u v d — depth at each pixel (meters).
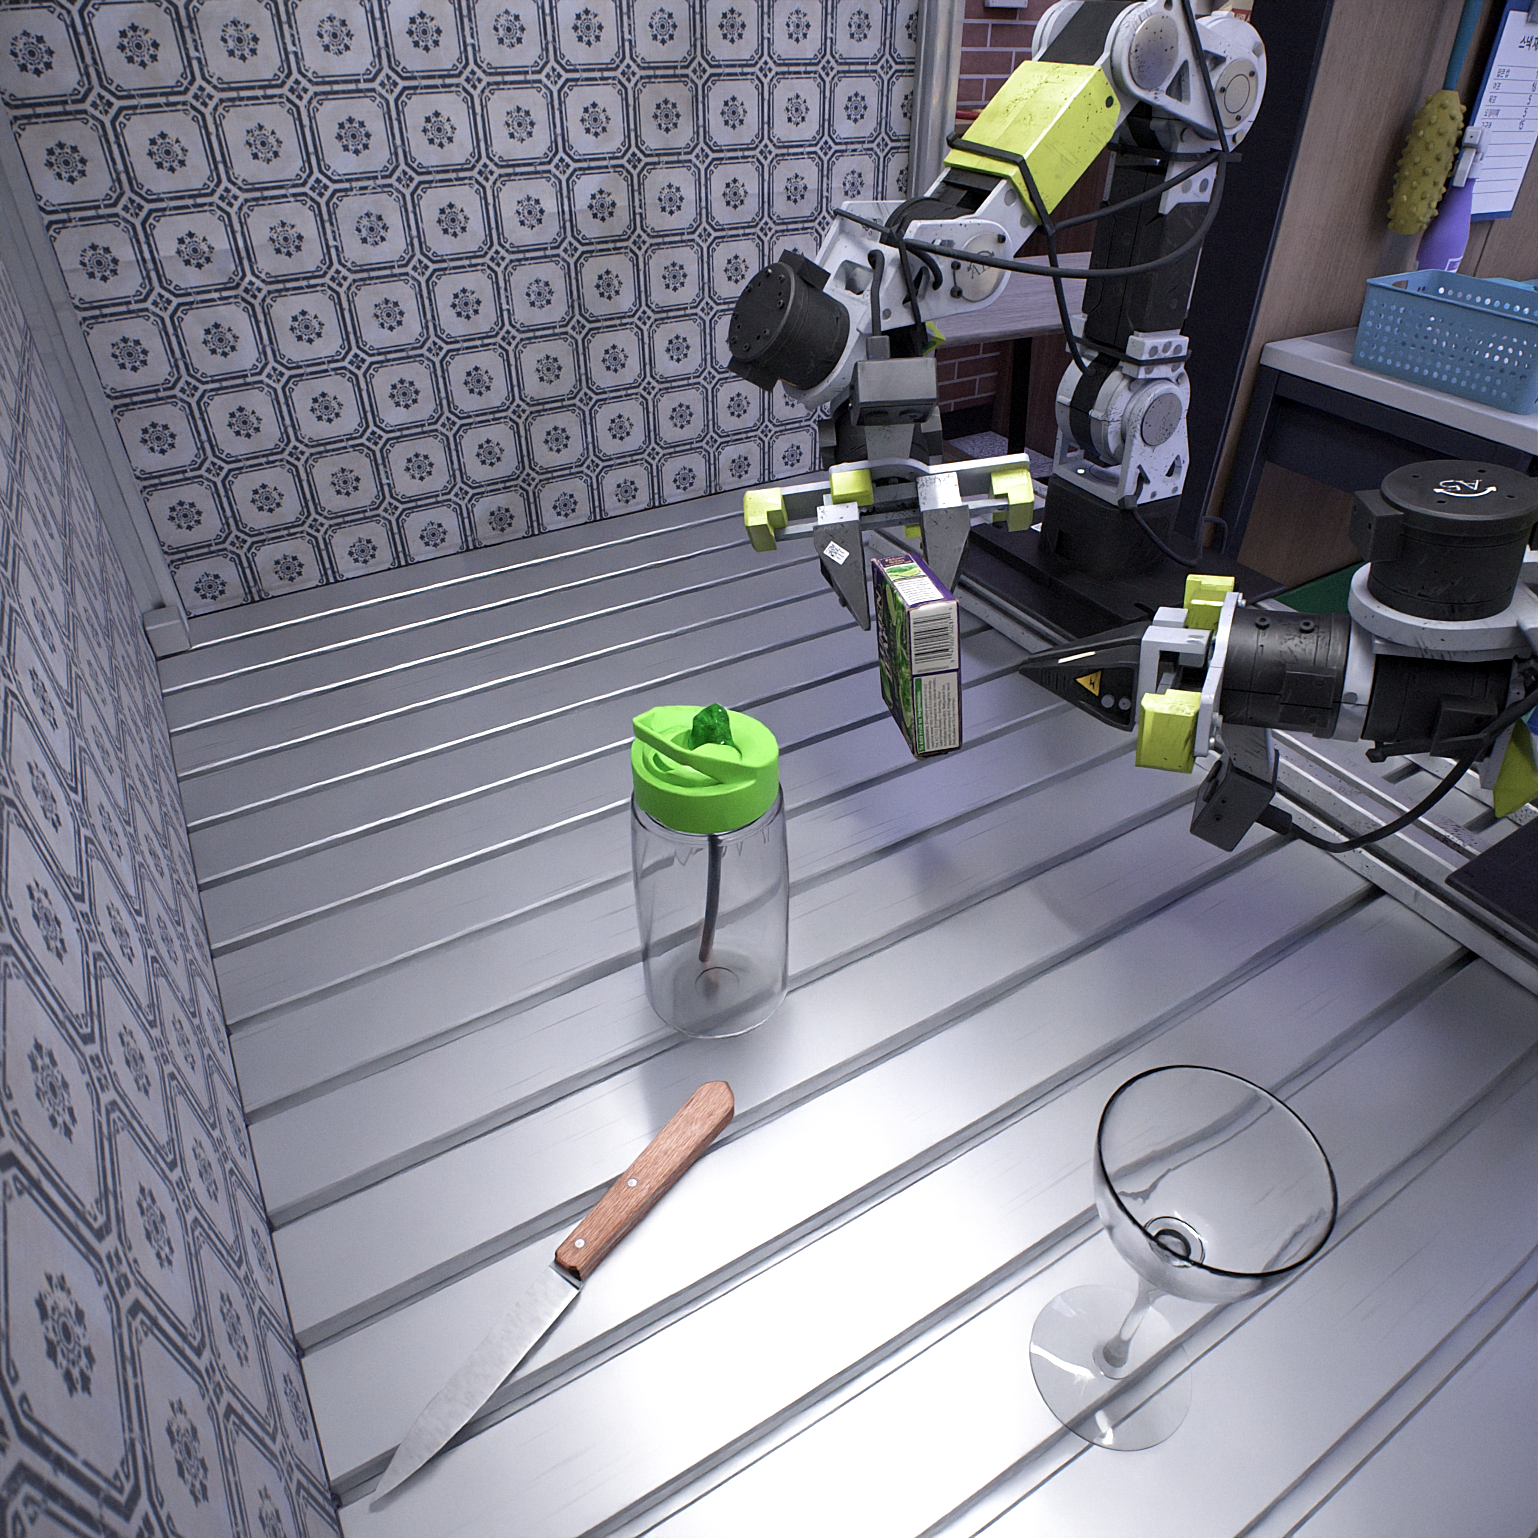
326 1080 0.476
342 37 0.673
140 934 0.380
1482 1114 0.474
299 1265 0.403
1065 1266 0.406
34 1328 0.171
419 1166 0.440
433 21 0.695
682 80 0.803
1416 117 1.243
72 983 0.271
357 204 0.733
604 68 0.769
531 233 0.808
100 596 0.588
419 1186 0.432
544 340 0.860
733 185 0.872
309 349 0.769
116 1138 0.260
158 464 0.756
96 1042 0.274
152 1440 0.204
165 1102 0.325
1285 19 1.129
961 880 0.585
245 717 0.712
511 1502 0.338
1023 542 0.816
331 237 0.736
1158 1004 0.514
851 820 0.627
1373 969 0.532
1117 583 0.761
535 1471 0.346
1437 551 0.376
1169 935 0.552
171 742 0.688
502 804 0.637
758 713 0.718
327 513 0.842
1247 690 0.444
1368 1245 0.411
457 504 0.898
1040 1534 0.331
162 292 0.699
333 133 0.701
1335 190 1.255
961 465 0.573
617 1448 0.352
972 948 0.544
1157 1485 0.343
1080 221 0.580
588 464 0.943
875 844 0.610
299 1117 0.458
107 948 0.323
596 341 0.884
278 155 0.691
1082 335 0.703
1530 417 1.119
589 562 0.905
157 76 0.632
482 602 0.846
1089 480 0.750
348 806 0.634
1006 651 0.788
